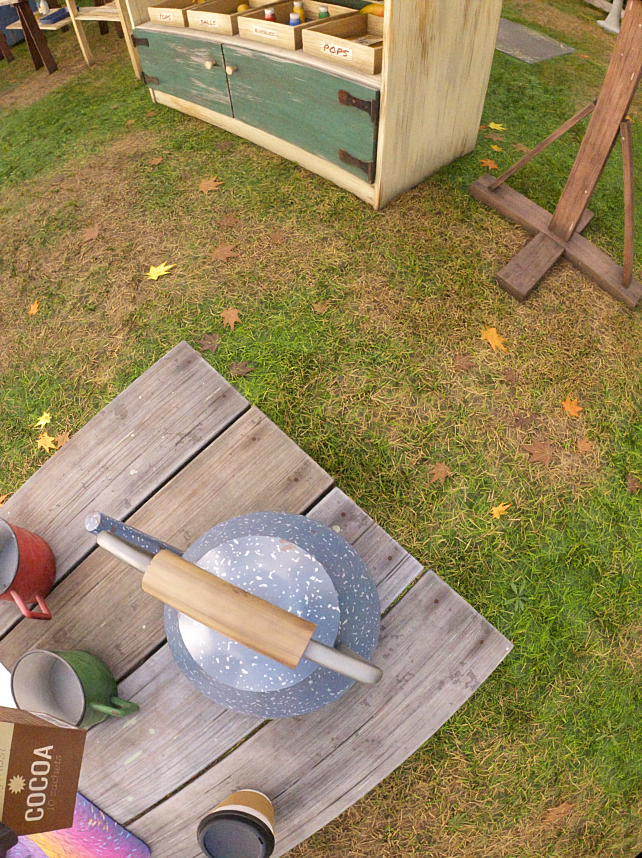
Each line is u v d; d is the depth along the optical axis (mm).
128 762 390
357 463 1096
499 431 1107
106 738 401
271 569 303
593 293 1265
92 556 483
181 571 210
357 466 1090
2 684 418
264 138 1546
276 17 1217
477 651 426
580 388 1142
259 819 293
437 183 1454
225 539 353
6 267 1442
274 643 195
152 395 557
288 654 193
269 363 1209
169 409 549
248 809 309
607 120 870
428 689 415
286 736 403
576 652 879
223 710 416
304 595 296
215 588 207
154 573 208
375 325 1242
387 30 831
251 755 395
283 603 293
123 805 367
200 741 402
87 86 2012
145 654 441
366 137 1174
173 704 419
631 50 644
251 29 1152
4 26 2586
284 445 525
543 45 2179
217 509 500
